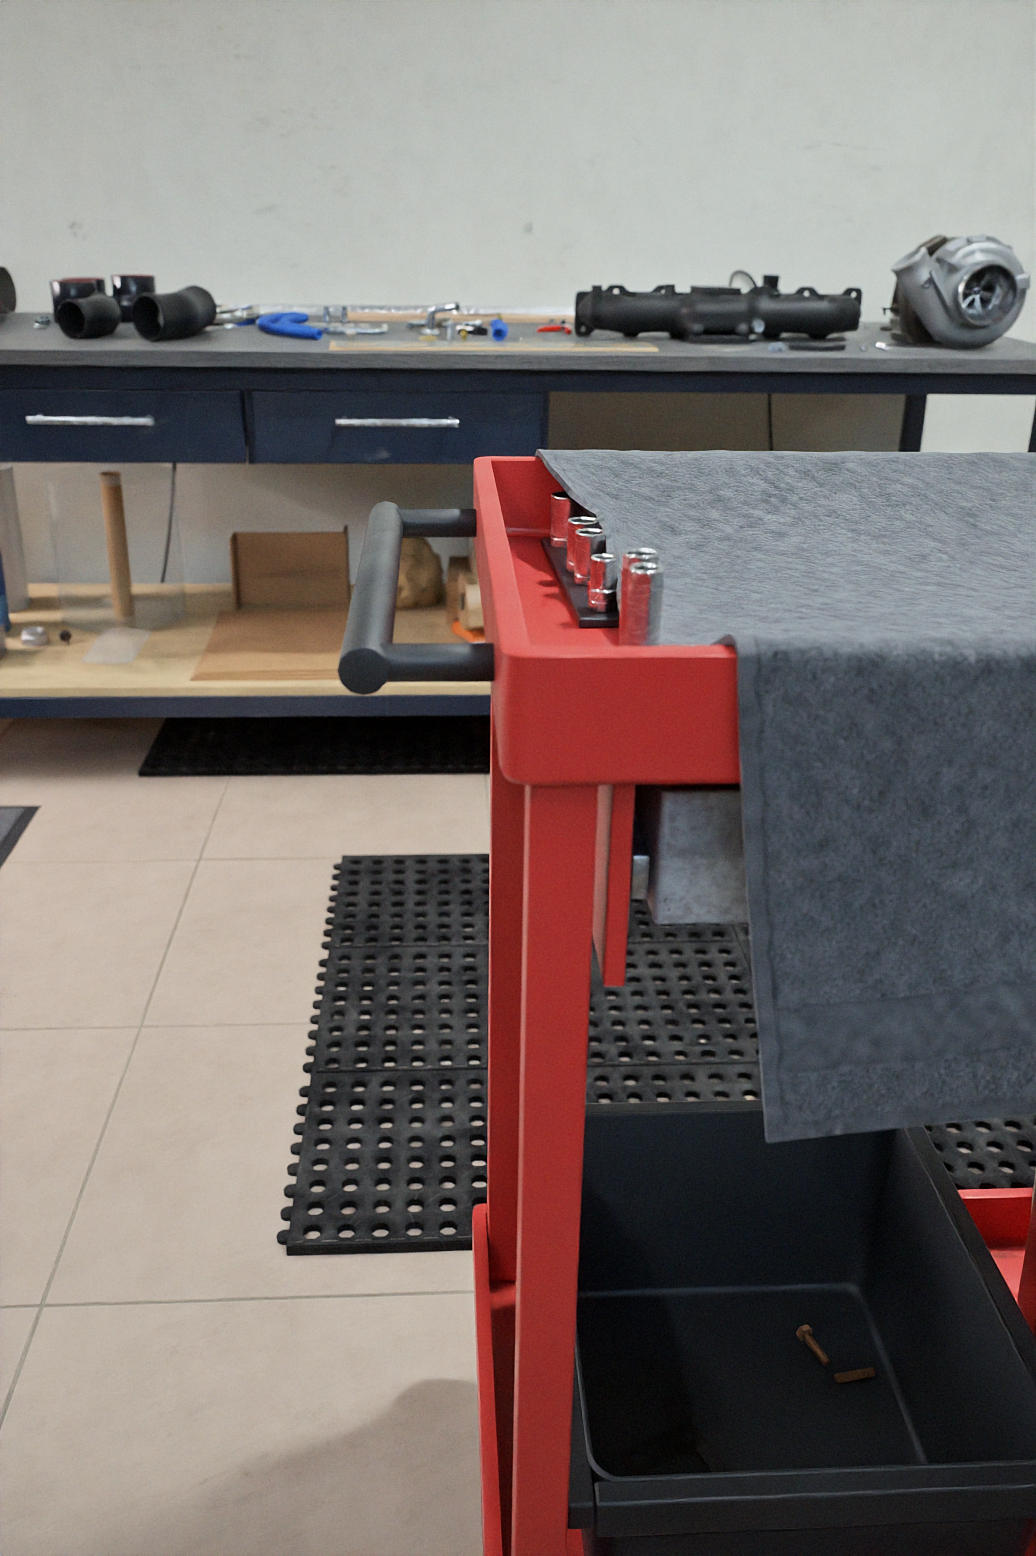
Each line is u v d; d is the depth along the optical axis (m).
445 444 2.293
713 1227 1.163
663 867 0.638
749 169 2.861
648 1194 1.147
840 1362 1.115
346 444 2.284
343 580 2.927
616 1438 1.043
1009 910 0.582
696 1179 1.145
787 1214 1.163
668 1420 1.059
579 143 2.822
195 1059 1.726
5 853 2.250
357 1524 1.126
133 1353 1.288
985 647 0.545
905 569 0.856
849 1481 0.801
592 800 0.579
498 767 0.999
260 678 2.475
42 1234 1.433
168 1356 1.285
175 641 2.686
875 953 0.587
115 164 2.787
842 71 2.797
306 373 2.232
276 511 3.091
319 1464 1.178
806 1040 0.600
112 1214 1.462
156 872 2.200
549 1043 0.628
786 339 2.508
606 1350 1.123
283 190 2.825
